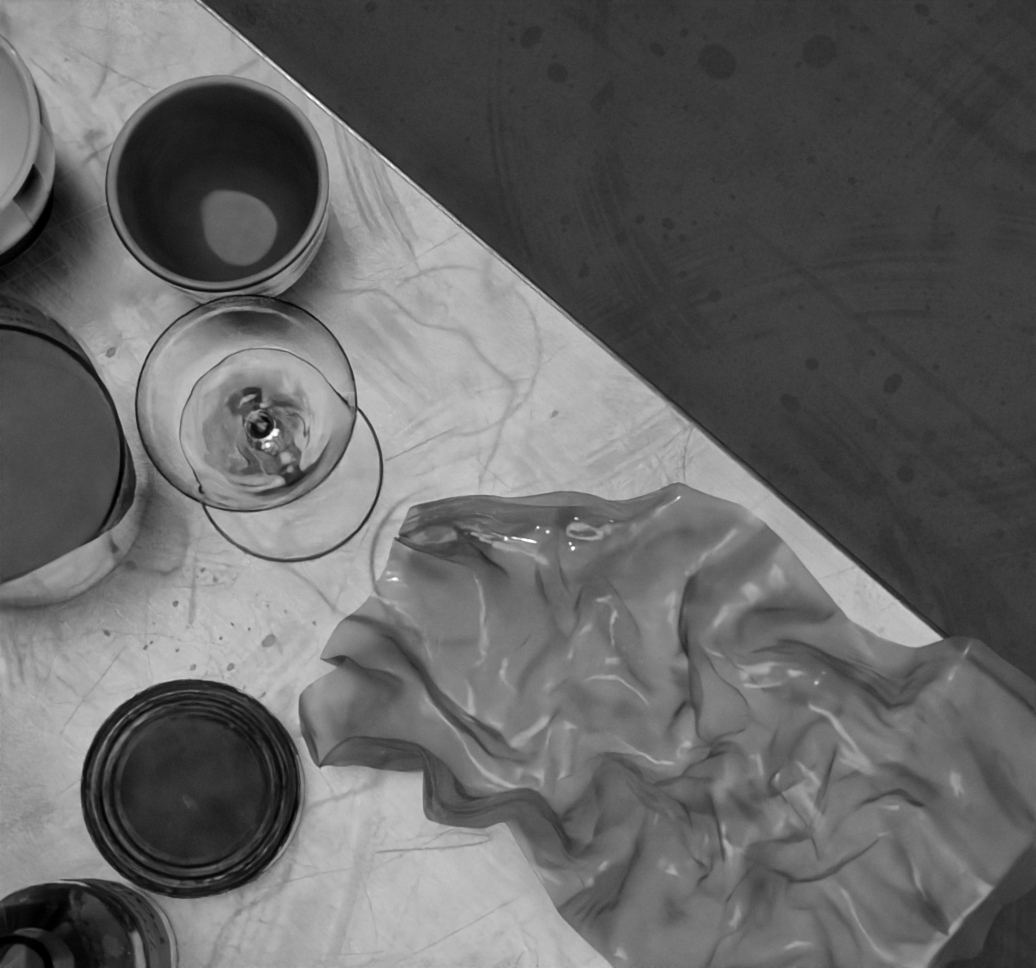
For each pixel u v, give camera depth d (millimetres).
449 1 1989
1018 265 1959
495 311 1143
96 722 1122
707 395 1948
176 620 1127
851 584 1127
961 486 1938
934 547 1932
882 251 1961
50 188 1093
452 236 1148
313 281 1146
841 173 1969
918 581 1929
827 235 1963
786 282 1959
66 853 1114
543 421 1137
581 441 1136
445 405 1138
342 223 1149
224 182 1141
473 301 1144
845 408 1946
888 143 1972
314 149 1061
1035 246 1961
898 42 1982
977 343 1952
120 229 1057
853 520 1935
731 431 1945
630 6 1987
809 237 1963
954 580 1929
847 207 1966
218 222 1141
